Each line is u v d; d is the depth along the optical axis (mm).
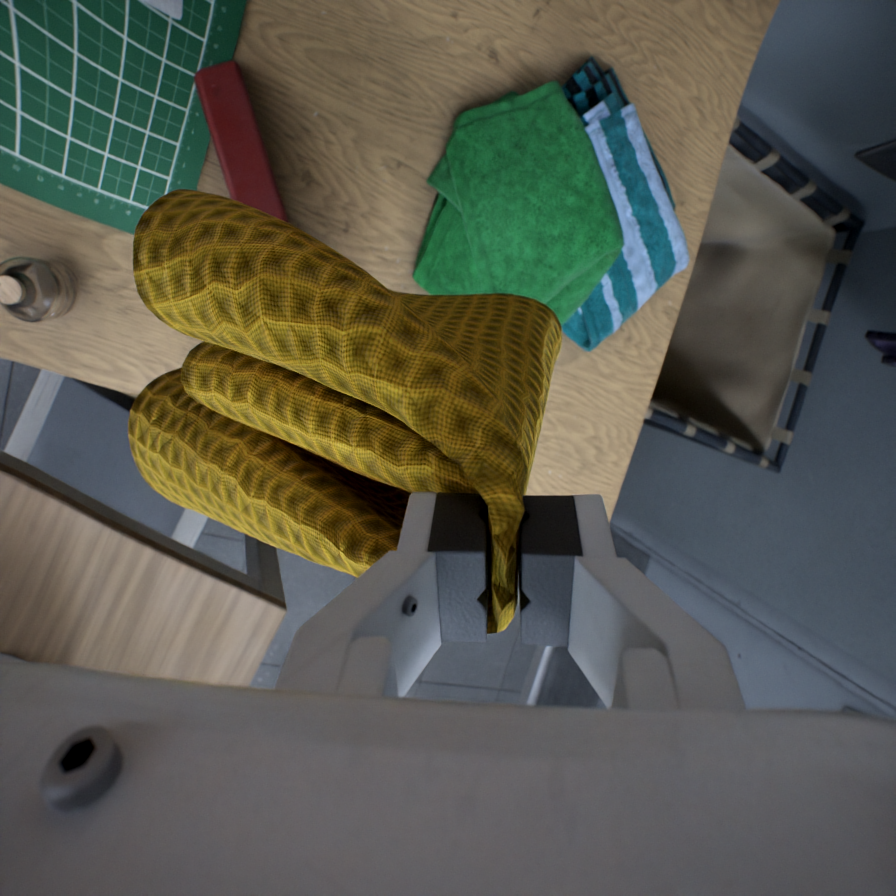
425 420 104
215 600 521
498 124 492
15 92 389
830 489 1036
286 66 446
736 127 830
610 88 516
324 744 52
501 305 235
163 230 145
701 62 585
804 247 1055
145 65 408
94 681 59
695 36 575
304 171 472
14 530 443
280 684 67
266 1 429
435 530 91
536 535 89
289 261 127
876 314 1019
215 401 161
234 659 541
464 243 518
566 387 617
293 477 153
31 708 56
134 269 147
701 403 1210
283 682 68
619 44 546
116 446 1030
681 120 592
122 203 424
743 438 1101
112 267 435
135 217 430
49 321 426
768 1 597
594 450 651
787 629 1153
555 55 525
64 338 433
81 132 403
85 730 50
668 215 530
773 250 1116
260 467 161
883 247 1036
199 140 434
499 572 91
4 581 449
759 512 1174
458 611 93
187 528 1211
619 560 83
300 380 145
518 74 517
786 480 1129
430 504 97
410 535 90
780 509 1129
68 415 986
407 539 90
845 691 1036
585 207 482
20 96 390
